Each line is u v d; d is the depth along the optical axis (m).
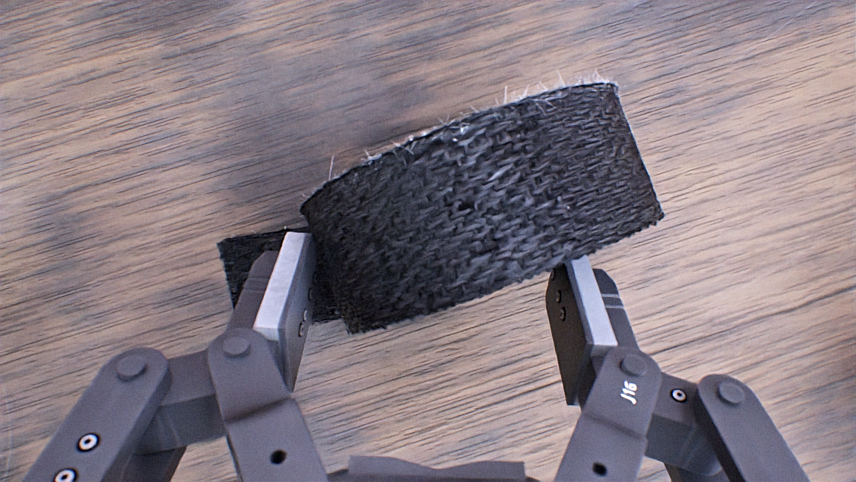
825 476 0.215
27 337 0.210
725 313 0.217
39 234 0.212
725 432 0.108
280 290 0.132
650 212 0.138
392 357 0.213
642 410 0.111
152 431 0.113
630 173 0.136
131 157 0.214
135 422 0.101
